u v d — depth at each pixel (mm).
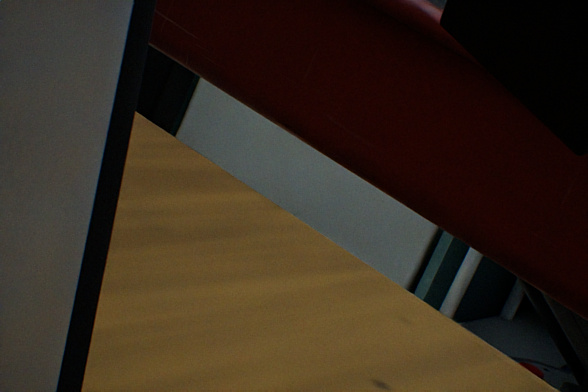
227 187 192
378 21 303
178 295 155
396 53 301
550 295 290
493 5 89
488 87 291
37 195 56
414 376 161
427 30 294
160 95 869
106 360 136
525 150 288
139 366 137
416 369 163
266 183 2512
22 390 65
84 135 55
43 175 55
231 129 2543
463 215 295
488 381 169
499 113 290
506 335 2495
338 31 308
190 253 167
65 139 54
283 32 314
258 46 318
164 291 155
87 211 59
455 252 2376
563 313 1544
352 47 306
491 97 291
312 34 311
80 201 58
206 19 324
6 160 53
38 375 65
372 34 304
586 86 86
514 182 289
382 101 303
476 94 293
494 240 292
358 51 306
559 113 88
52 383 67
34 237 58
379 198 2405
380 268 2409
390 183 304
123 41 52
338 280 178
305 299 168
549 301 1541
